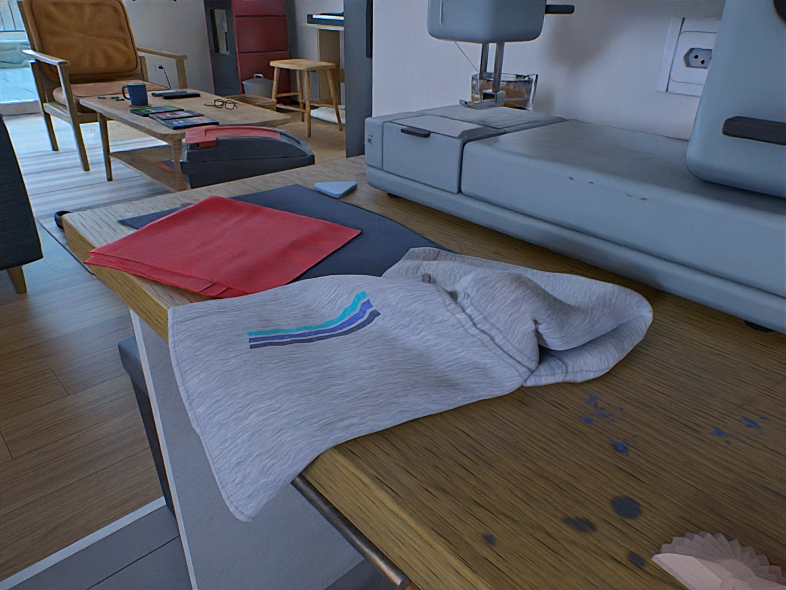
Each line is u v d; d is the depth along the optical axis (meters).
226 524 0.770
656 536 0.219
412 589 0.512
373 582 1.010
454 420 0.276
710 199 0.350
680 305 0.385
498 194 0.461
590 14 0.782
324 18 4.431
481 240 0.480
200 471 0.705
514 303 0.274
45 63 3.320
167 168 2.726
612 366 0.307
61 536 1.081
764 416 0.284
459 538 0.216
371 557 0.296
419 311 0.294
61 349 1.635
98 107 2.657
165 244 0.444
